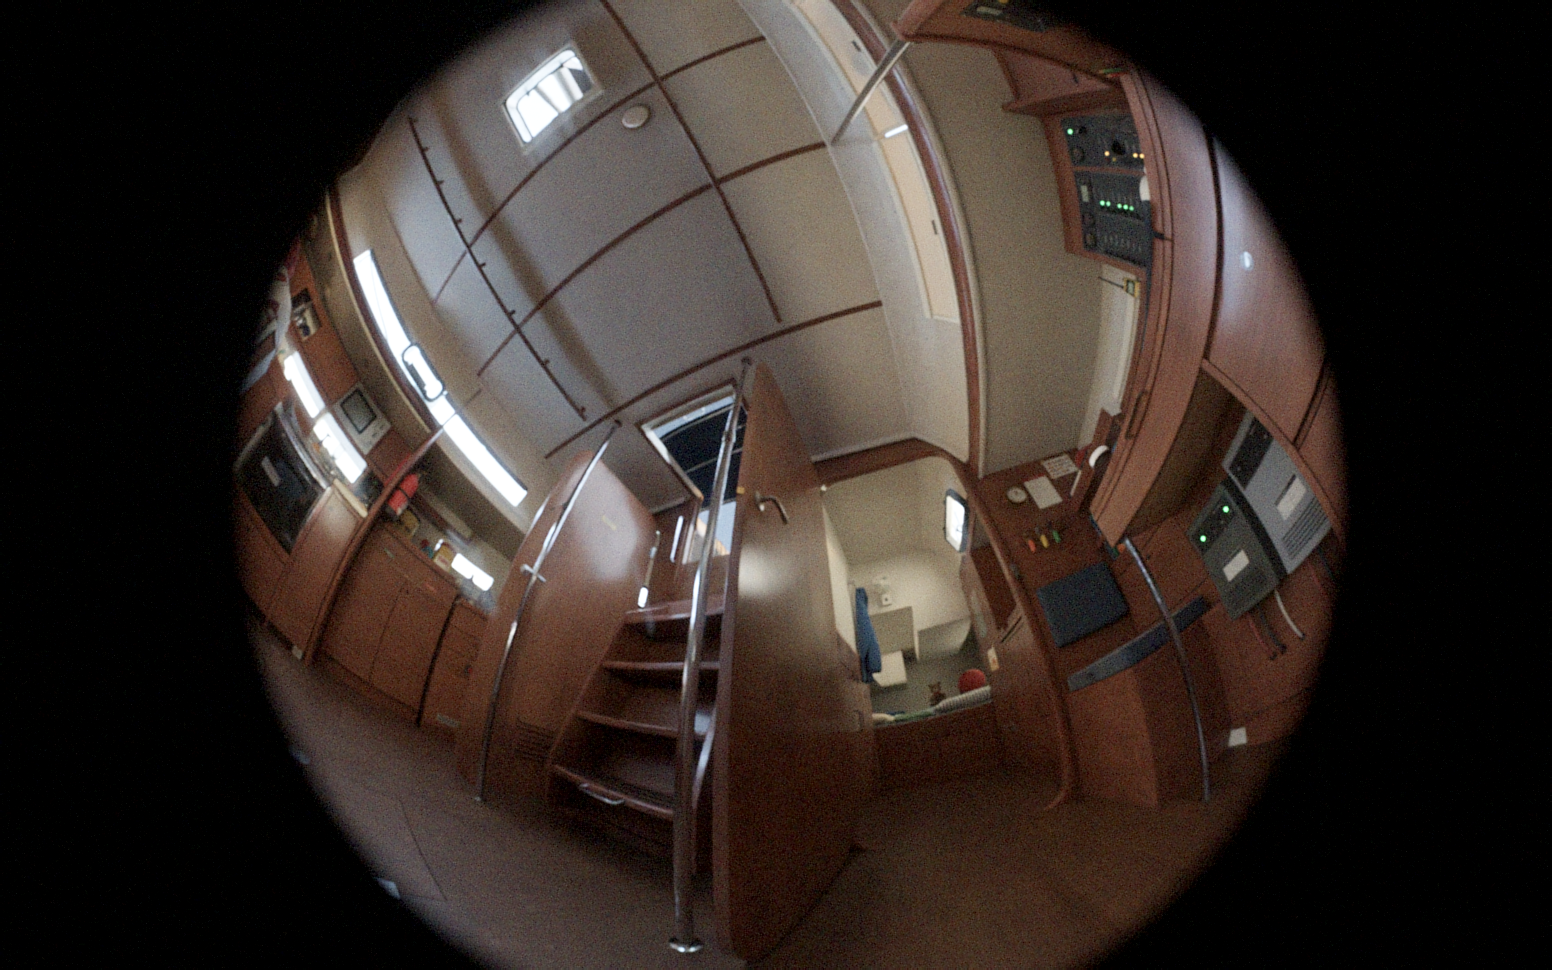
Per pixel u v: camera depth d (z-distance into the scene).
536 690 0.905
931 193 0.667
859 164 0.772
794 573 0.896
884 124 0.538
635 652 1.283
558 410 1.667
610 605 1.513
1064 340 0.915
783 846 0.345
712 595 1.690
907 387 1.621
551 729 0.874
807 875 0.350
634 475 2.118
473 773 0.443
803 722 0.630
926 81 0.290
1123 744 0.333
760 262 1.184
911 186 0.716
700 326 1.411
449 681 0.874
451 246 0.687
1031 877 0.181
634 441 1.910
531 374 1.452
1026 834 0.377
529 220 0.804
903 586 2.589
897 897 0.290
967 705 1.844
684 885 0.233
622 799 0.535
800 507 1.197
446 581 1.121
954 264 0.822
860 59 0.298
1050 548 1.095
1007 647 1.370
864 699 1.846
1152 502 0.394
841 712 0.962
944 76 0.255
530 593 0.972
